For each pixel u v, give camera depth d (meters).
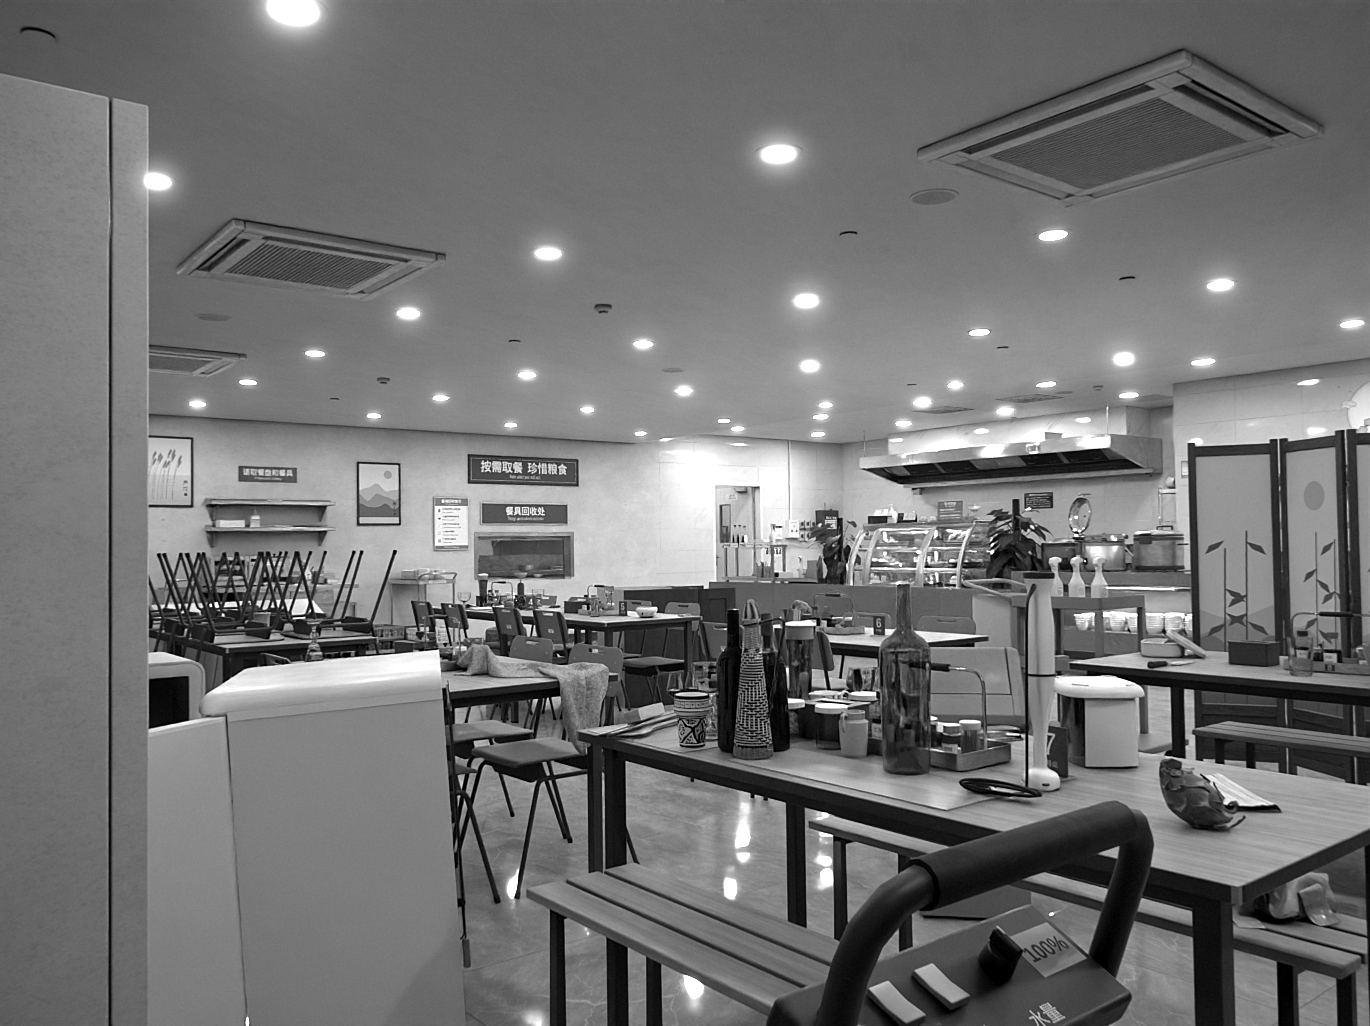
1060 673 6.132
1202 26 2.866
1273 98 3.342
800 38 2.903
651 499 14.354
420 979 2.509
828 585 11.864
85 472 1.323
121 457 1.349
